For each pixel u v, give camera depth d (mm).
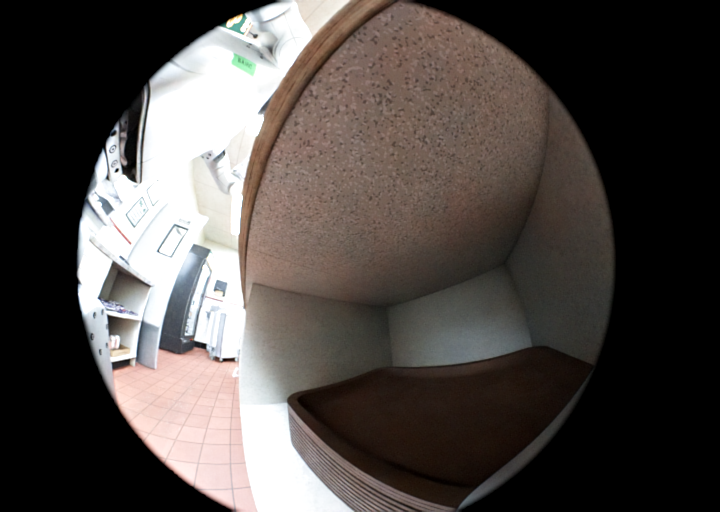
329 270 271
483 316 324
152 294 494
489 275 343
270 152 77
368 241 193
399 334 585
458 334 378
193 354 1076
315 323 404
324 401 162
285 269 259
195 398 328
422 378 211
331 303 480
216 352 1335
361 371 424
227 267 2649
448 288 473
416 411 106
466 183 98
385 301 570
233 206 1824
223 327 1556
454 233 174
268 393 215
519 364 79
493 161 66
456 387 128
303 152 83
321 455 50
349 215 148
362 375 262
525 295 188
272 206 127
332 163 94
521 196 84
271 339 294
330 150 84
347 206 137
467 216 140
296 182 107
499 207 114
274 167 90
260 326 291
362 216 150
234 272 2745
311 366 327
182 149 55
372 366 467
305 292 399
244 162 303
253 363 233
